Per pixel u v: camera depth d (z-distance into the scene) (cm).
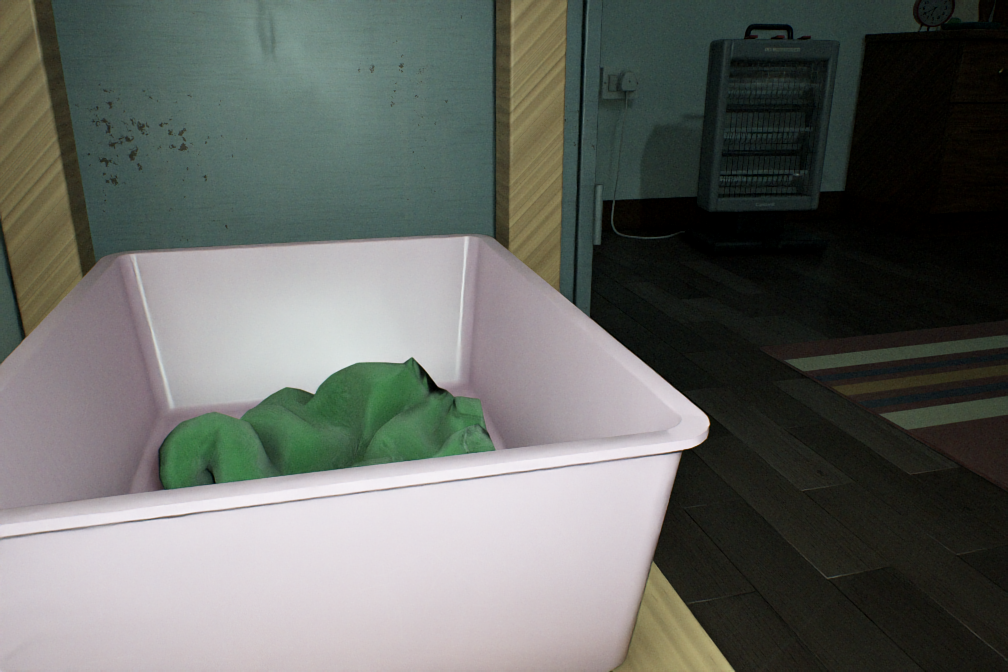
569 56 84.1
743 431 104.8
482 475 27.7
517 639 32.8
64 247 60.4
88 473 42.5
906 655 64.9
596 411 39.8
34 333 40.9
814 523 83.7
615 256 201.1
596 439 29.5
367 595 29.7
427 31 79.5
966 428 104.7
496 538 30.1
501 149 69.6
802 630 67.8
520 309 52.7
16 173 57.9
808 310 157.1
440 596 30.7
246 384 62.6
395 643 31.1
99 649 27.6
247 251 60.4
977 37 199.2
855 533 81.9
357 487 26.6
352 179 82.4
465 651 32.3
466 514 29.2
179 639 28.3
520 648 33.1
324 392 51.1
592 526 31.1
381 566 29.3
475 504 29.1
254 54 76.1
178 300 59.9
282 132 79.1
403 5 78.2
